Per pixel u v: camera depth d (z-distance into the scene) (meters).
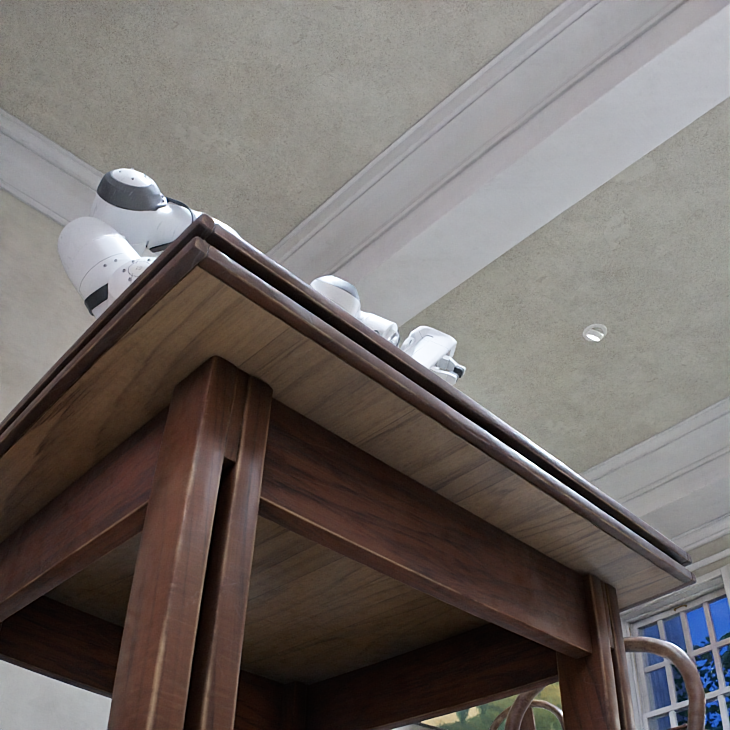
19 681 2.115
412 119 2.989
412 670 0.992
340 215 3.276
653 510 4.456
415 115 2.975
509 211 2.836
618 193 3.220
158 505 0.523
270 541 0.795
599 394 4.219
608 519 0.765
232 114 2.980
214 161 3.147
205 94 2.911
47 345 2.796
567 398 4.249
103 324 0.598
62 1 2.592
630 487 4.640
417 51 2.767
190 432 0.541
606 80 2.483
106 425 0.653
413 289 3.140
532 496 0.723
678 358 3.987
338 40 2.739
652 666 4.606
